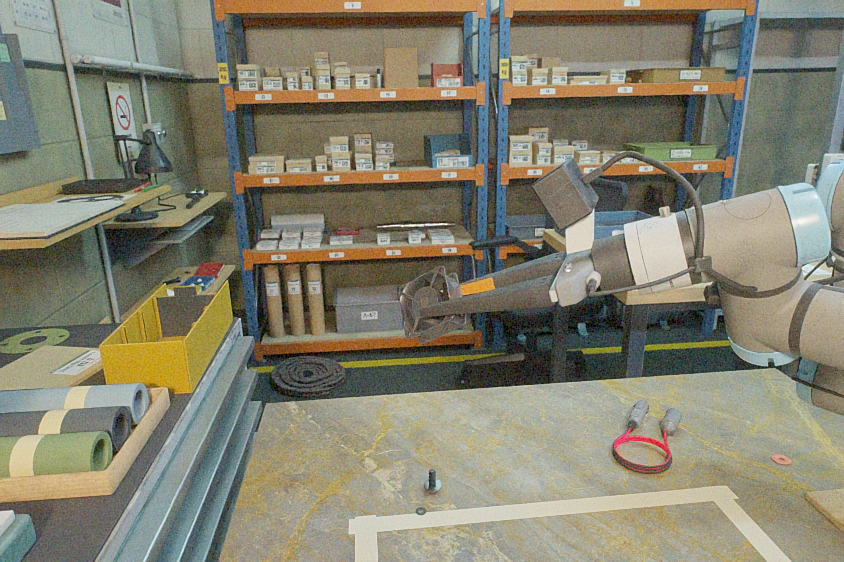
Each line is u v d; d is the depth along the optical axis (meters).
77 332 1.104
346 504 0.748
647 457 0.832
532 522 0.709
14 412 0.709
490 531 0.696
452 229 3.426
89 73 2.081
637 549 0.664
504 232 3.073
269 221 3.338
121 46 2.366
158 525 0.637
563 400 0.993
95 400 0.745
